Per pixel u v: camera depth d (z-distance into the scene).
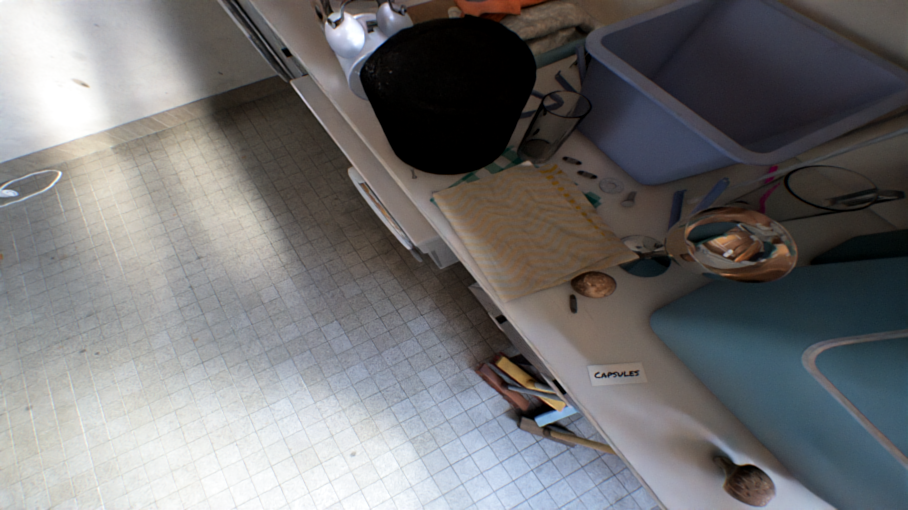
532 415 1.007
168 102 1.353
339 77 0.395
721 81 0.316
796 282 0.206
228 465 0.968
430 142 0.256
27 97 1.105
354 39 0.252
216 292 1.172
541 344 0.272
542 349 0.270
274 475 0.955
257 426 1.005
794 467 0.220
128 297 1.170
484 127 0.237
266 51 0.998
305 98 0.453
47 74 1.065
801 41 0.257
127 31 1.046
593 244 0.301
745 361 0.182
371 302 1.151
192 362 1.081
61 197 1.337
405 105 0.215
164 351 1.095
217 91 1.404
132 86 1.224
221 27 1.159
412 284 1.174
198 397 1.039
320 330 1.115
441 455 0.969
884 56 0.248
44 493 0.946
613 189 0.328
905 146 0.269
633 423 0.248
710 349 0.207
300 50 0.415
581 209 0.316
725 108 0.327
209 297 1.166
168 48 1.150
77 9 0.940
